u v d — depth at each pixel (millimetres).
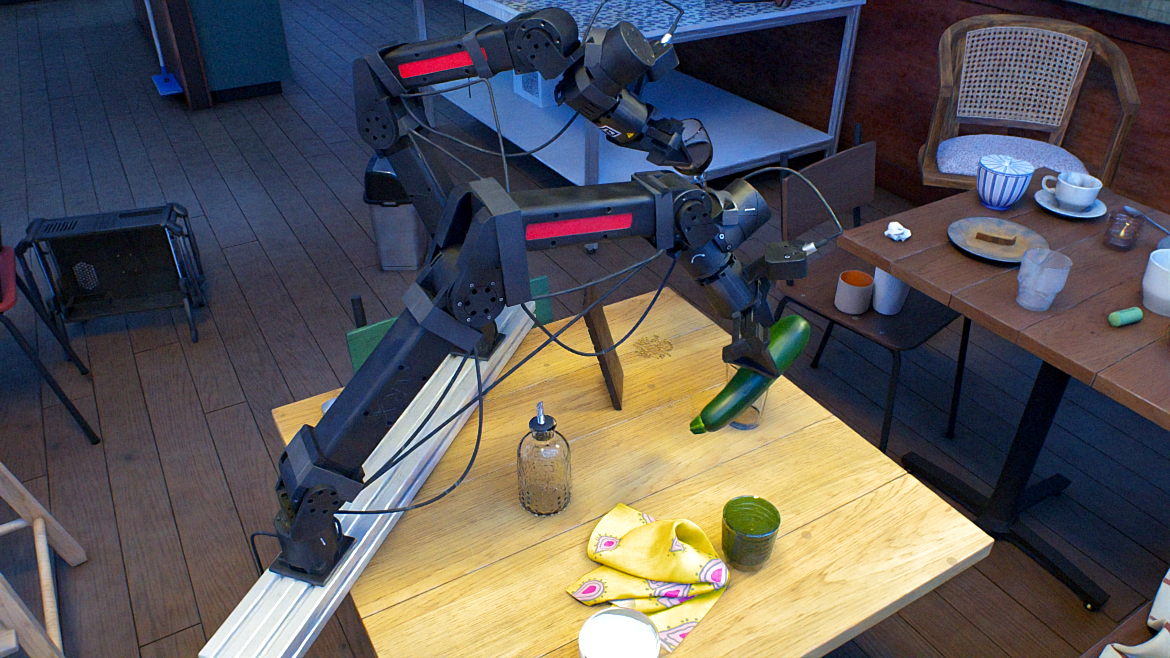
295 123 4349
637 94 1036
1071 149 2925
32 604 1813
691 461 1124
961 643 1754
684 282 3006
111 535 1986
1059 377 1717
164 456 2220
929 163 2572
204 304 2859
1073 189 1720
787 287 2077
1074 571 1848
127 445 2254
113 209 3483
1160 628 1235
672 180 911
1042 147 2589
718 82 4490
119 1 6773
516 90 4029
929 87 3361
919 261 1593
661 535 965
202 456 2222
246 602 876
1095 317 1432
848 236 1677
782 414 1208
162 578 1881
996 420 2371
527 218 814
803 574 965
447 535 1011
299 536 856
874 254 1624
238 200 3559
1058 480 2101
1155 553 1959
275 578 906
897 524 1030
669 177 918
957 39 2637
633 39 953
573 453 1136
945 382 2521
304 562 891
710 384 1266
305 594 894
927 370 2571
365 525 969
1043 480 2094
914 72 3402
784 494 1073
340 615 1806
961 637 1767
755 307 980
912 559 984
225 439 2279
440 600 931
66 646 1727
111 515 2040
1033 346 1380
